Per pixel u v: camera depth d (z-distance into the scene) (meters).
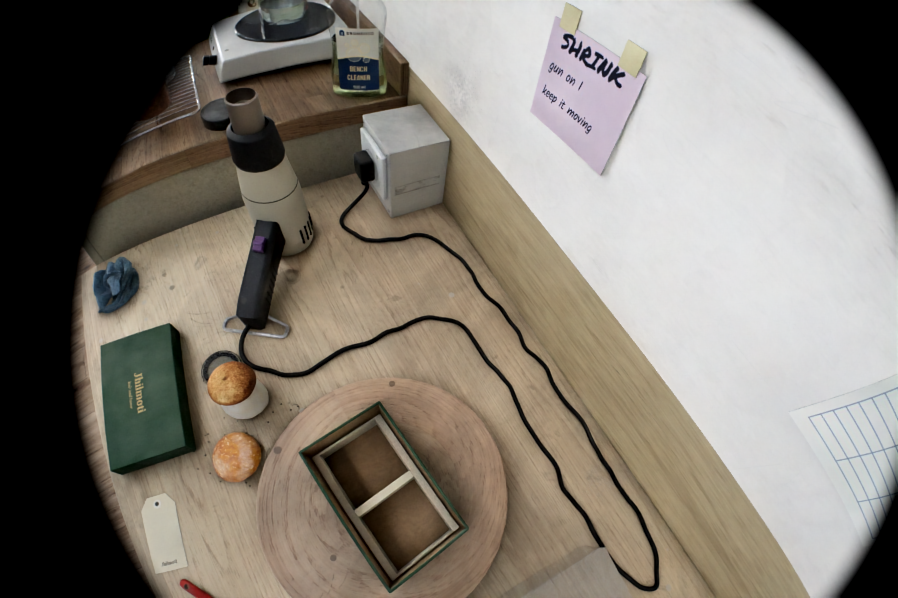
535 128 0.407
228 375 0.390
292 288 0.542
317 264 0.569
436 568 0.405
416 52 0.535
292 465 0.418
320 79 0.589
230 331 0.490
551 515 0.484
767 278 0.269
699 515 0.447
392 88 0.614
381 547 0.397
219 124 0.485
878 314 0.209
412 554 0.403
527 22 0.344
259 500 0.393
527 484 0.495
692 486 0.438
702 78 0.242
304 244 0.560
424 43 0.507
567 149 0.383
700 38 0.228
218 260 0.534
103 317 0.454
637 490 0.523
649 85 0.278
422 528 0.417
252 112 0.369
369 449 0.441
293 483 0.410
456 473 0.455
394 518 0.415
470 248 0.647
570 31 0.308
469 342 0.567
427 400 0.487
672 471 0.459
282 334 0.509
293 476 0.413
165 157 0.457
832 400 0.256
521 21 0.350
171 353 0.436
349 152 0.652
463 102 0.496
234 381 0.389
